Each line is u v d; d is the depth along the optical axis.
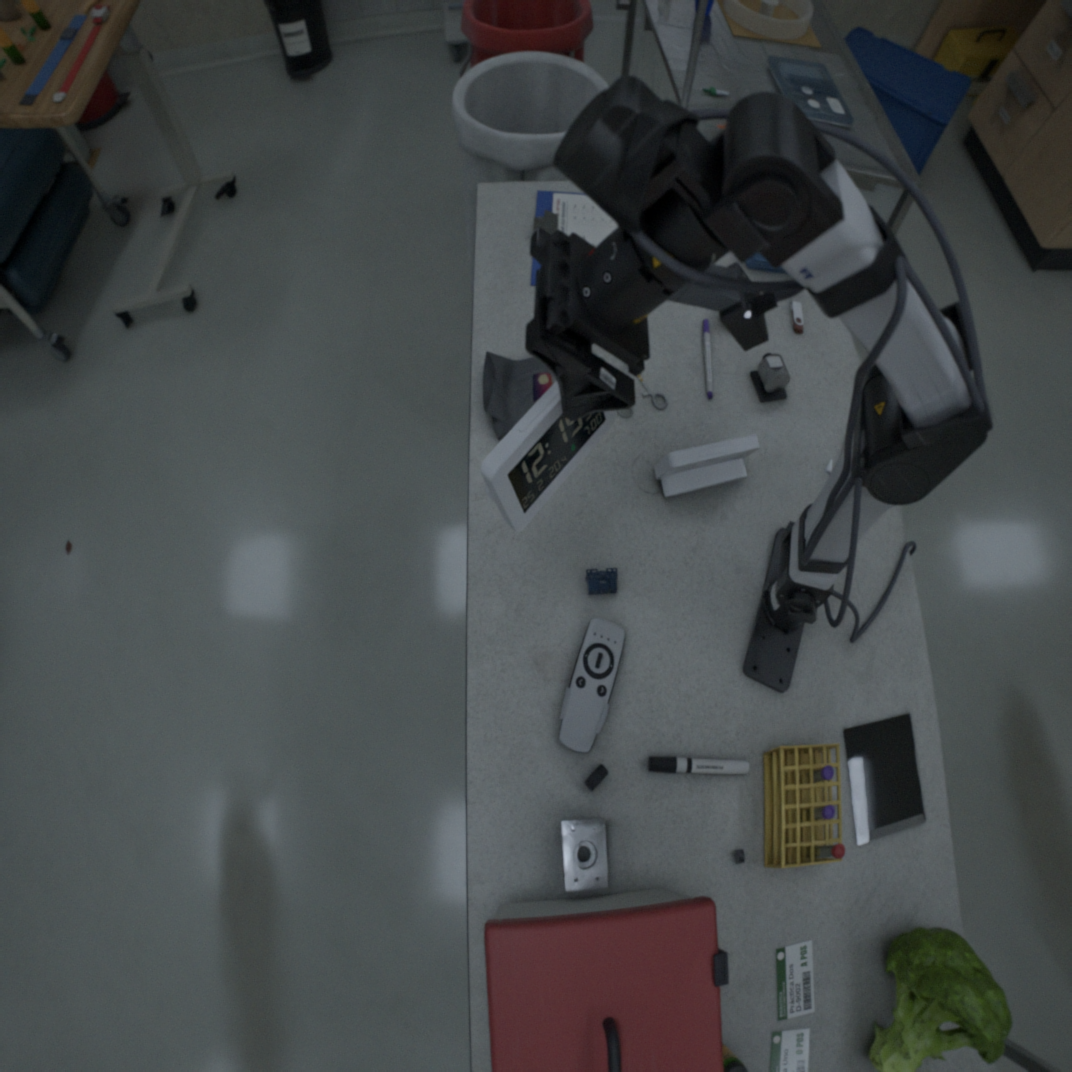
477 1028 0.623
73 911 1.288
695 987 0.472
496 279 0.989
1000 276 2.072
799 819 0.646
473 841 0.701
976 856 1.323
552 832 0.704
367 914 1.330
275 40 2.600
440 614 1.583
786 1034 0.605
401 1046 1.219
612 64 2.496
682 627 0.787
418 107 2.361
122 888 1.317
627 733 0.743
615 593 0.804
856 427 0.467
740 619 0.790
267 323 1.930
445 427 1.771
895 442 0.416
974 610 1.565
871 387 0.453
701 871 0.684
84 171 1.933
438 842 1.392
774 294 0.398
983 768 1.403
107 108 2.482
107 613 1.582
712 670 0.768
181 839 1.373
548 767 0.730
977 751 1.421
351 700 1.508
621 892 0.678
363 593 1.603
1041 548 1.634
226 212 2.162
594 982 0.477
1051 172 1.938
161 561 1.638
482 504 0.848
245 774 1.438
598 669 0.747
